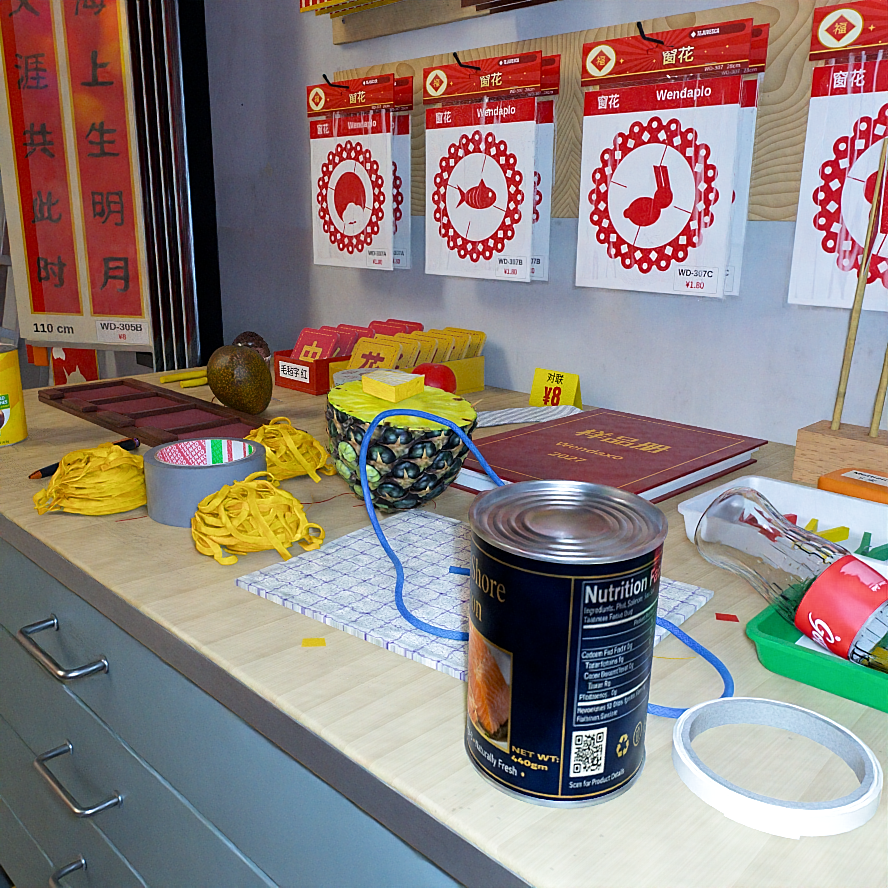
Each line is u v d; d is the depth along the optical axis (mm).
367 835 438
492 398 1182
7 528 726
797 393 947
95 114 1799
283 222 1565
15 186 1883
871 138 776
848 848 350
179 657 527
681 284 934
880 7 752
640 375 1086
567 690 354
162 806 627
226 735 532
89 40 1762
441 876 399
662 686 468
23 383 2077
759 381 976
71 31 1766
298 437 813
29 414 1068
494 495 400
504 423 1034
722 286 903
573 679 352
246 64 1560
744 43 841
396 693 459
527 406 1136
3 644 847
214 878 584
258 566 621
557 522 376
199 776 572
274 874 519
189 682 557
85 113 1803
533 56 1018
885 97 762
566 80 1070
